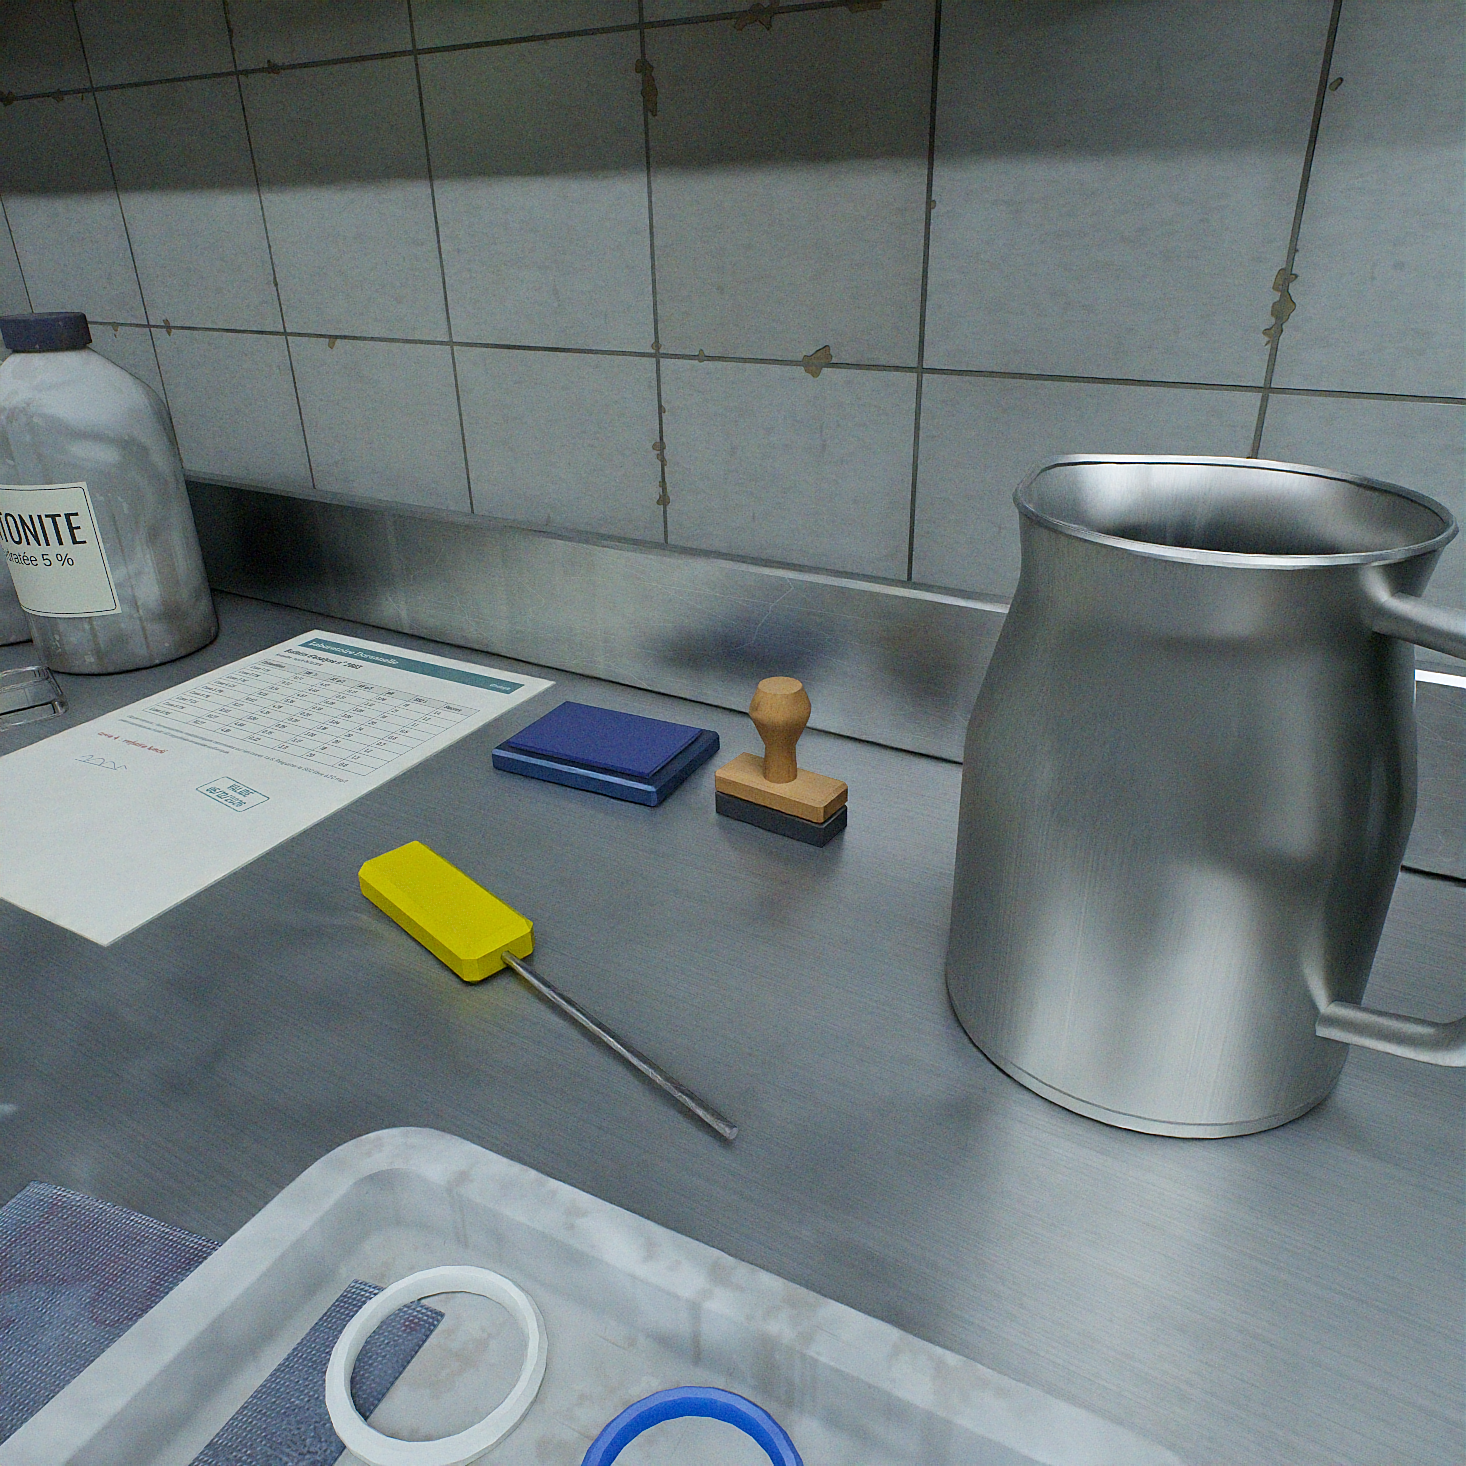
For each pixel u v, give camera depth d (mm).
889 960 423
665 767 546
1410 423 432
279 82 661
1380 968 413
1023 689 326
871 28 478
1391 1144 337
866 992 406
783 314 550
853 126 498
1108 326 475
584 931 444
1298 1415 263
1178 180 441
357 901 467
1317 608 275
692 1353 268
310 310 721
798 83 503
